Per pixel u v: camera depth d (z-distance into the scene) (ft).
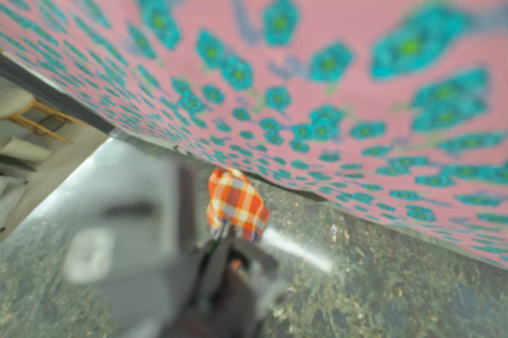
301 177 0.687
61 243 0.833
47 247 0.825
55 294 0.718
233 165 0.956
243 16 0.215
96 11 0.281
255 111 0.410
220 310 0.228
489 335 0.605
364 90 0.235
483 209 0.380
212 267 0.308
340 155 0.415
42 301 0.705
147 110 0.714
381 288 0.694
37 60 0.647
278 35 0.226
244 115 0.438
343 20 0.182
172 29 0.248
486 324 0.622
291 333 0.629
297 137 0.431
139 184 0.172
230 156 0.801
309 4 0.183
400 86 0.209
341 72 0.231
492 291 0.674
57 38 0.477
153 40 0.278
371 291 0.690
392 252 0.765
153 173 0.176
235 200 0.684
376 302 0.670
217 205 0.626
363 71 0.214
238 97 0.372
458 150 0.290
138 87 0.515
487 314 0.637
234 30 0.234
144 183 0.172
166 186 0.168
